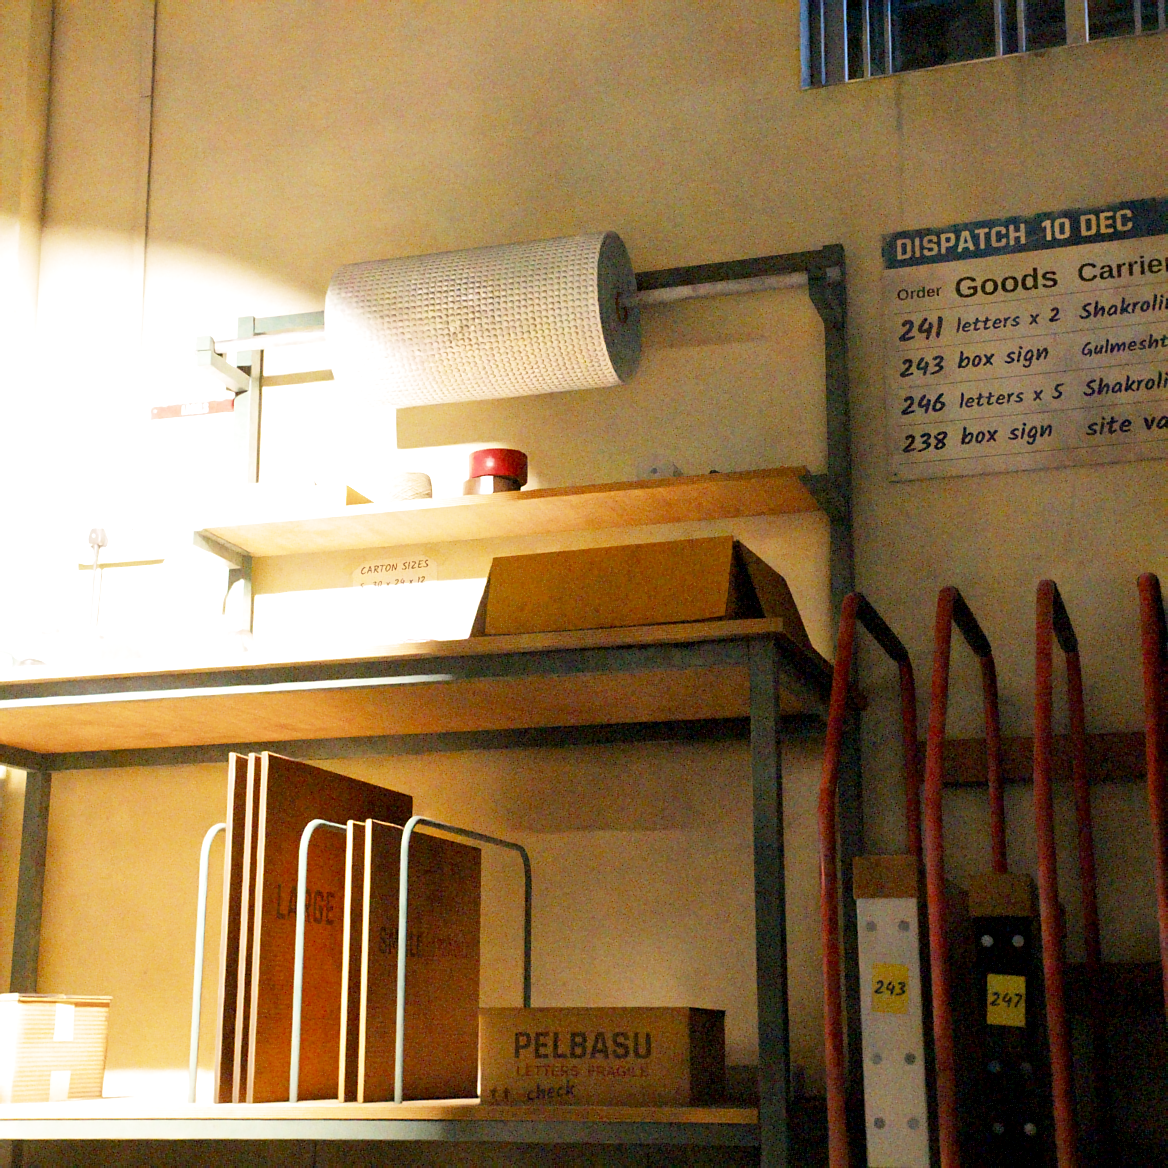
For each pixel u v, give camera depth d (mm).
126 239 3996
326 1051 3008
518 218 3729
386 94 3882
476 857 3263
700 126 3653
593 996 3347
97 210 4033
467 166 3789
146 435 3877
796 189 3565
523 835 3450
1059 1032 2322
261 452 3789
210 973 3576
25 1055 2969
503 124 3785
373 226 3824
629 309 3476
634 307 3510
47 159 4100
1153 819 2345
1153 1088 3046
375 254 3809
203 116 4004
